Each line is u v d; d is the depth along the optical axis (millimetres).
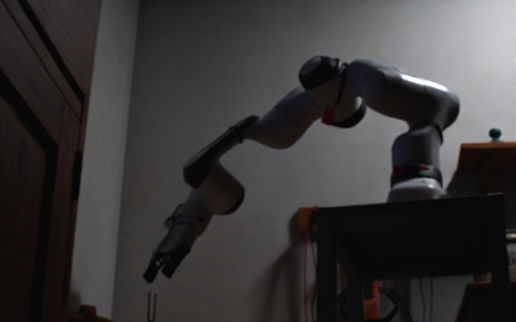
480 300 2283
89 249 2636
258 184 2951
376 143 2957
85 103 1095
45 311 931
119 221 2959
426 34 3100
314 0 3212
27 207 901
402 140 2069
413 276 2166
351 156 2950
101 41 2813
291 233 2869
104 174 2814
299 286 2795
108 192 2851
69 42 1027
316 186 2923
